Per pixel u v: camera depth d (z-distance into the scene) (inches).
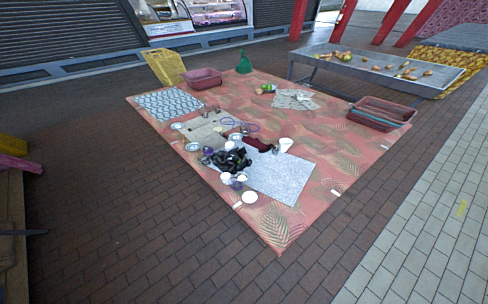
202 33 179.40
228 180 29.77
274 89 57.35
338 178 32.93
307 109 50.27
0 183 62.45
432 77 75.72
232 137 41.01
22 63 122.97
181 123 44.60
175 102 54.02
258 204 29.11
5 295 40.18
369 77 74.20
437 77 75.71
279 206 28.84
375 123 42.32
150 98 55.94
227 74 70.51
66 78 140.05
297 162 35.66
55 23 118.16
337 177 33.10
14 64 120.93
